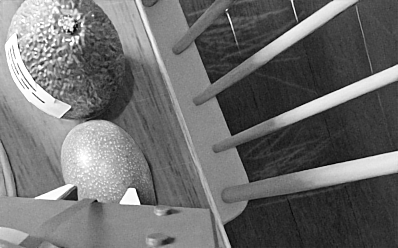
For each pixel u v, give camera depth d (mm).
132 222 129
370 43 1242
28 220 125
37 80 240
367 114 1257
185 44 589
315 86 1200
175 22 610
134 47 315
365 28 1233
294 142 1192
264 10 1137
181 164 332
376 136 1272
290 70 1172
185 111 623
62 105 252
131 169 264
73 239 113
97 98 254
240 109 1136
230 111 1128
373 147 1272
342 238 1263
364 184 1272
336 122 1228
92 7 221
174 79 615
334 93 457
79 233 118
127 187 264
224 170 648
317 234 1236
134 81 317
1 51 290
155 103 323
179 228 127
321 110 476
